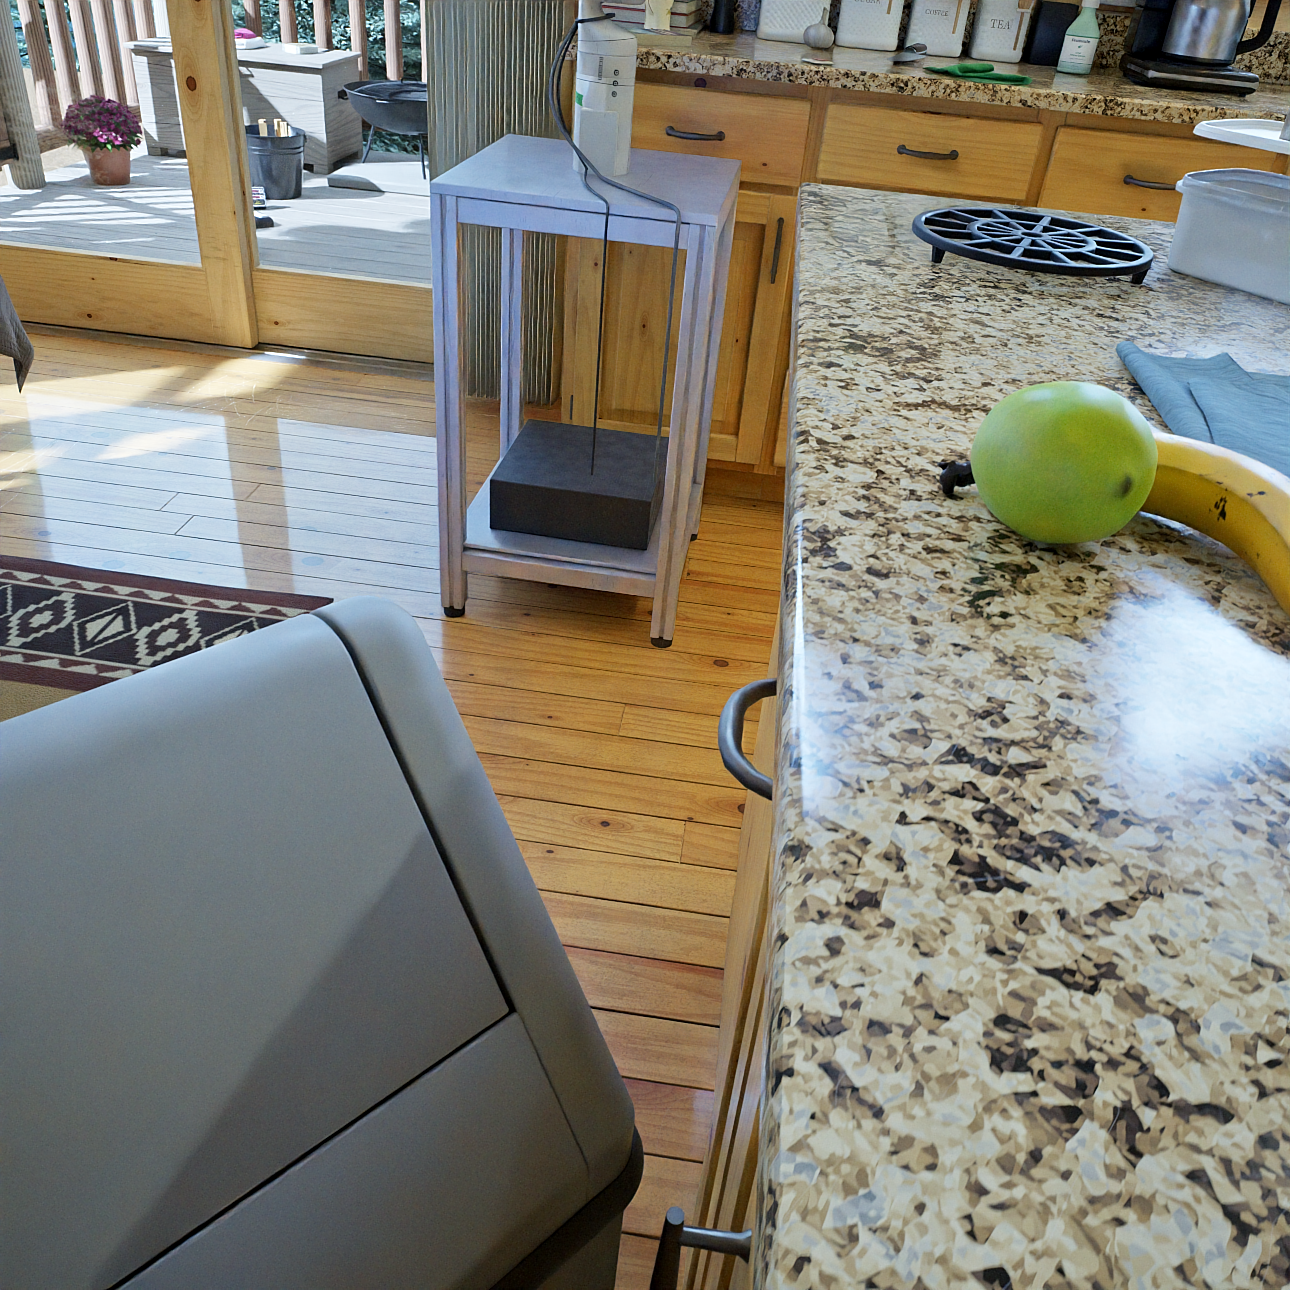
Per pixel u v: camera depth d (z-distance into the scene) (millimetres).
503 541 2007
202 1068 410
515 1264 479
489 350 2870
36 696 1758
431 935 473
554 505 1996
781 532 2454
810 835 301
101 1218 382
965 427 563
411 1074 455
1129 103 1946
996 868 296
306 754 459
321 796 459
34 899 391
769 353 2295
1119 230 999
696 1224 897
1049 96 1955
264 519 2316
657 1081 1277
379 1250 432
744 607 2172
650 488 2007
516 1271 478
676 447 1812
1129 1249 212
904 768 328
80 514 2271
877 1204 215
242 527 2279
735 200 1998
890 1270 205
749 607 2174
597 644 2023
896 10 2299
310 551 2220
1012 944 274
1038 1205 217
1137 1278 207
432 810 486
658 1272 485
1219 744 351
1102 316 757
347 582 2132
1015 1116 234
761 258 2198
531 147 1937
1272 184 907
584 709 1856
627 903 1501
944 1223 213
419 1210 444
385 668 488
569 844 1587
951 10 2297
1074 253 834
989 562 442
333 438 2680
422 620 2043
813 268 802
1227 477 450
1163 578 443
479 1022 477
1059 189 2065
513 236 2096
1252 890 297
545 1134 483
